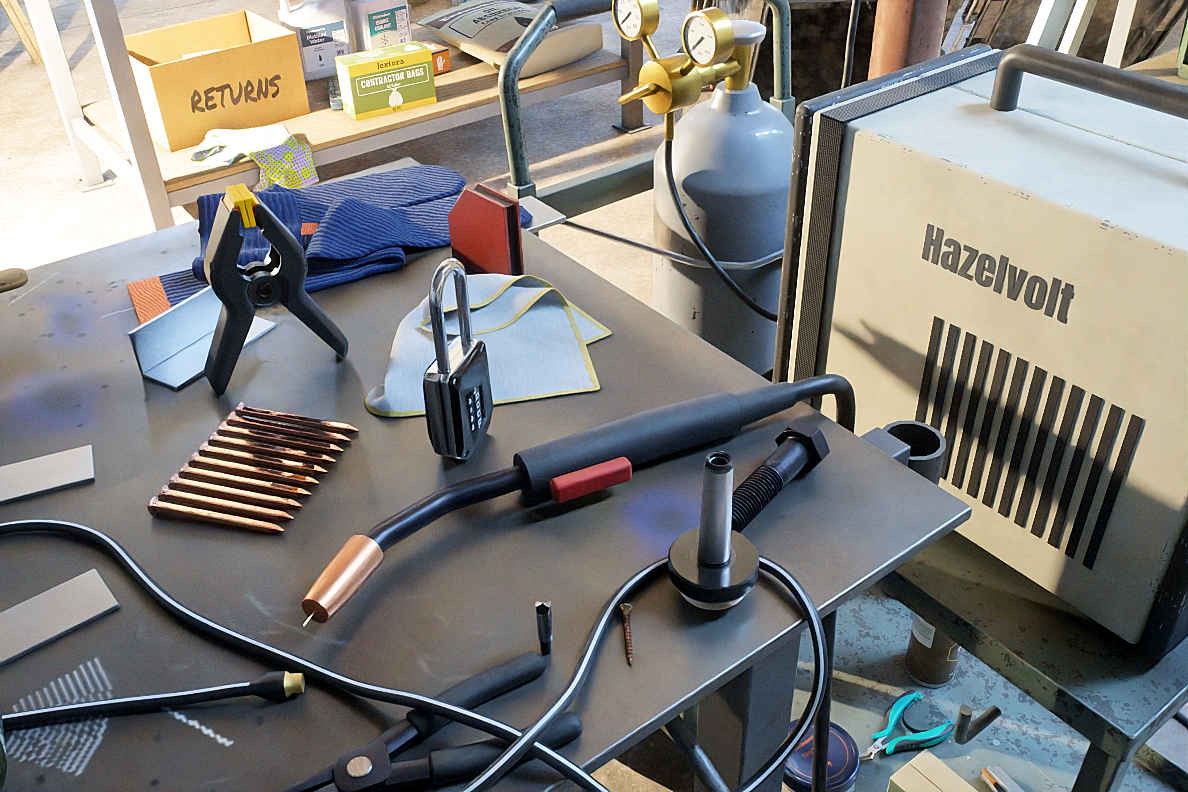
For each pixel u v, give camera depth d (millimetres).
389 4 3219
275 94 2872
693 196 1160
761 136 1144
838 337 995
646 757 1522
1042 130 871
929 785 1143
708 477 554
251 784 508
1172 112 794
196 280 897
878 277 927
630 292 2585
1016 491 892
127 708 540
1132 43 2837
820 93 3188
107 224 2942
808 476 684
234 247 713
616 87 3737
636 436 677
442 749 510
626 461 661
